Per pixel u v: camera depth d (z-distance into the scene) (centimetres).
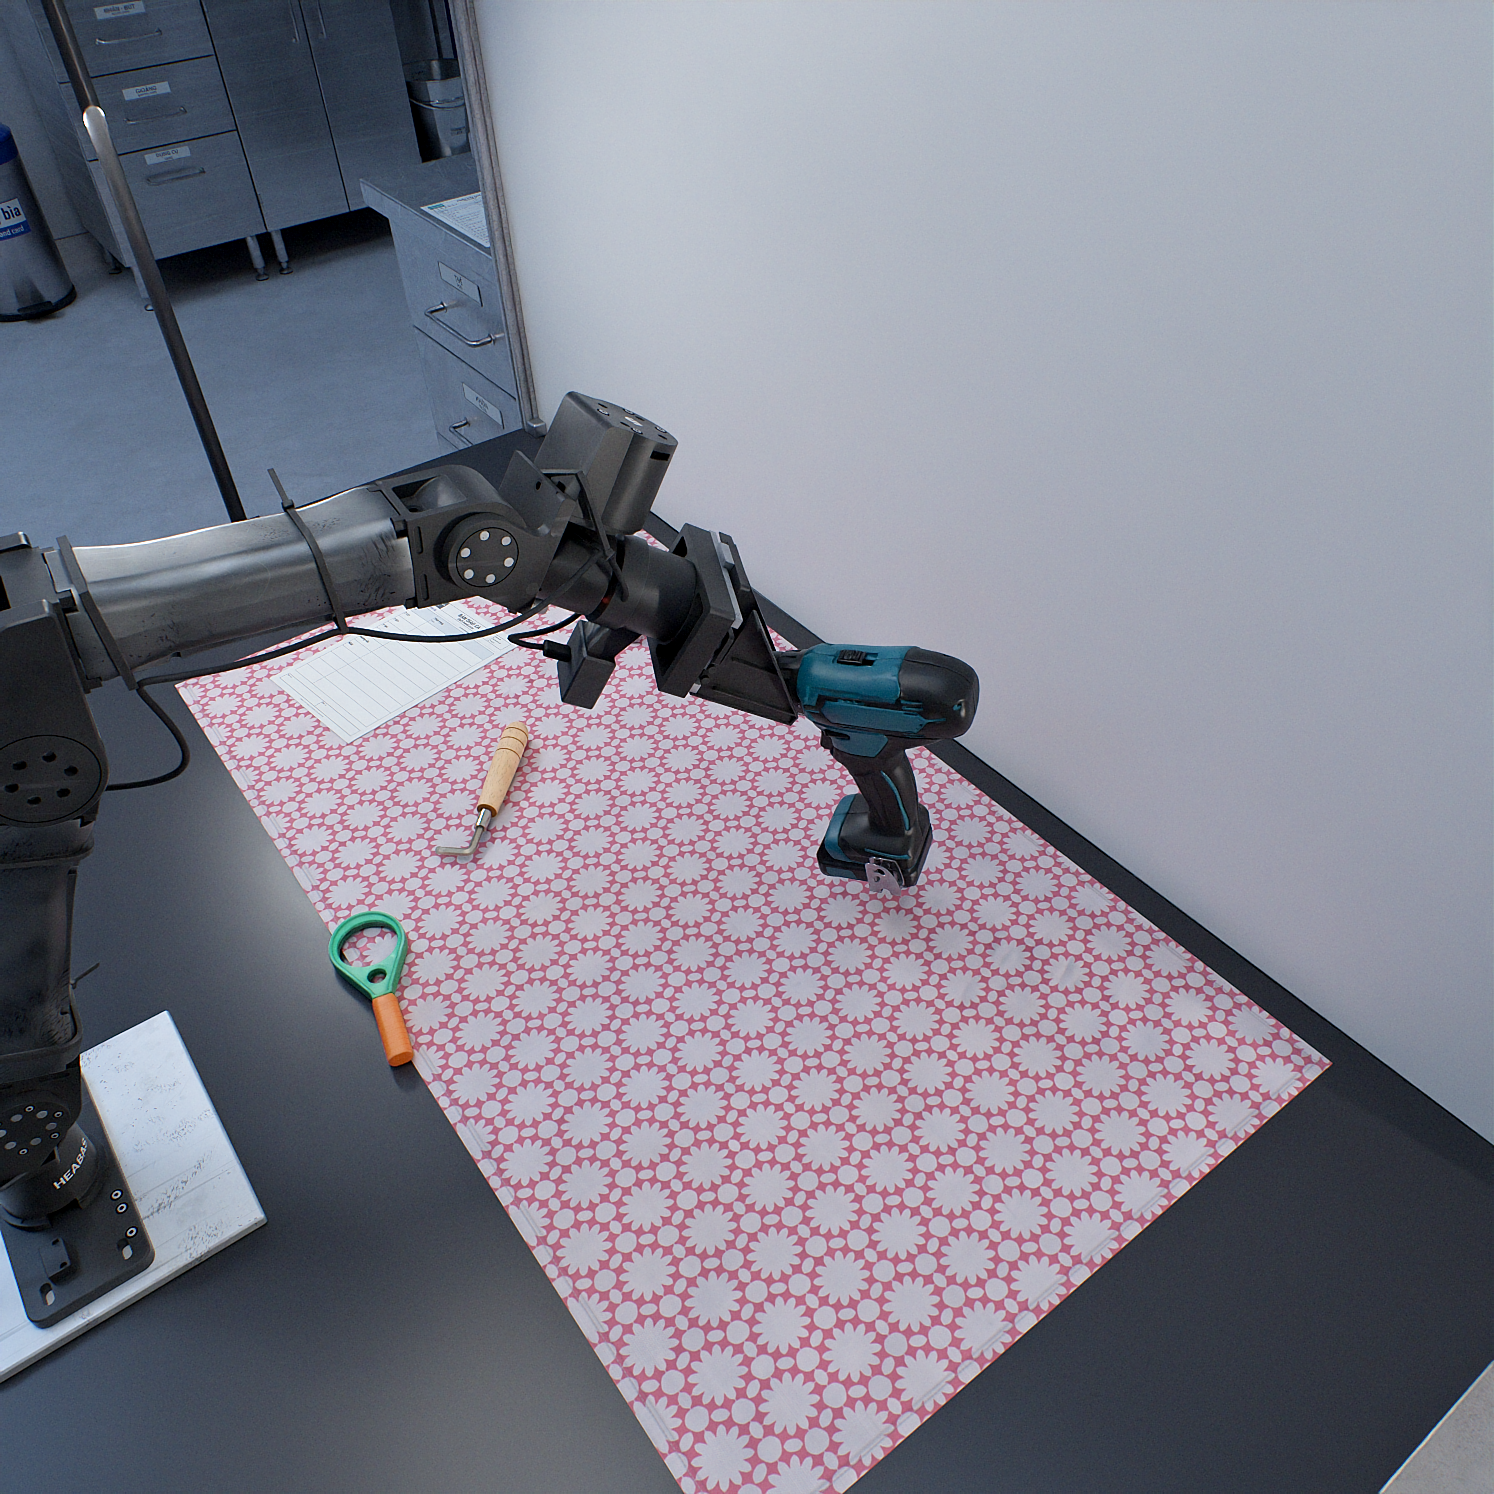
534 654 127.2
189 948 100.0
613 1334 76.3
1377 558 72.1
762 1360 74.9
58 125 360.4
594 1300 77.9
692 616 77.9
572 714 120.0
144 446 319.1
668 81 108.2
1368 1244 79.1
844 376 105.7
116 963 99.1
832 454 112.1
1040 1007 93.2
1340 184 64.6
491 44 130.6
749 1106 87.7
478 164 140.7
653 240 121.2
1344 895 85.1
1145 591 88.1
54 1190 79.4
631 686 122.9
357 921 100.1
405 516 66.2
